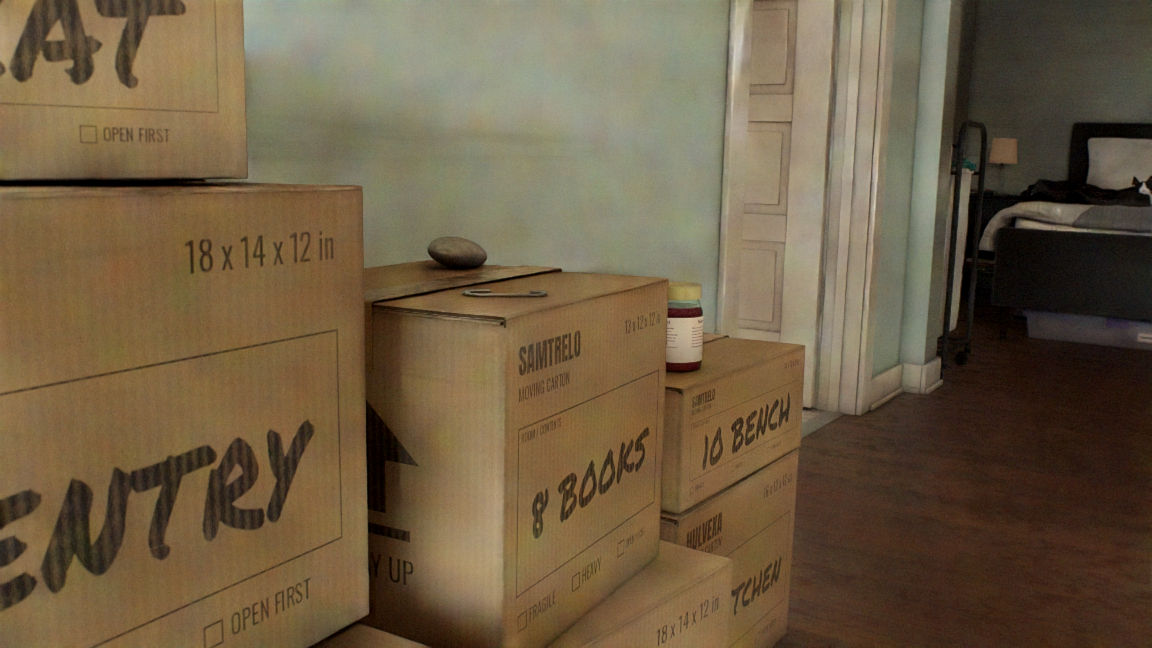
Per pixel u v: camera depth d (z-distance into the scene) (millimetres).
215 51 646
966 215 3843
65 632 527
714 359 1452
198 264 585
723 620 1144
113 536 549
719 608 1133
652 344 1072
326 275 678
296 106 1189
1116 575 1919
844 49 3019
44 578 514
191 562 598
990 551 2033
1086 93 6253
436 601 878
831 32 2991
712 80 2083
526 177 1584
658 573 1104
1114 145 6025
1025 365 4008
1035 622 1712
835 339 3127
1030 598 1810
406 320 855
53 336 509
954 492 2404
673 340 1342
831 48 2997
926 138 3366
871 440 2849
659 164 1934
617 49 1766
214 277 596
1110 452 2777
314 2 1195
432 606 881
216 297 598
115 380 543
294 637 680
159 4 615
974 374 3806
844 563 1957
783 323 3174
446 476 857
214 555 613
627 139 1826
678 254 2037
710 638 1123
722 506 1380
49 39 570
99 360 533
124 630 560
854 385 3122
